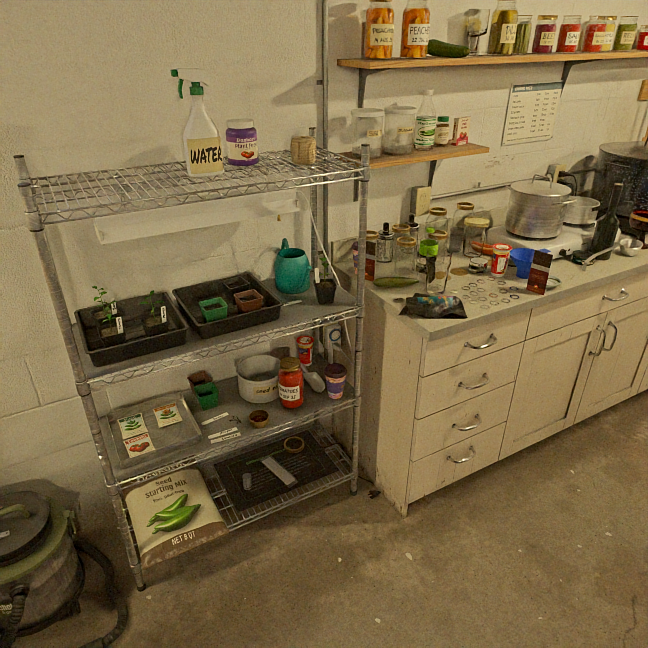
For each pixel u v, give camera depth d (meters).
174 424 1.785
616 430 2.527
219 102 1.588
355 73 1.762
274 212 1.615
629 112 2.546
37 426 1.758
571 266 2.017
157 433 1.746
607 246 2.034
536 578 1.850
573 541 1.983
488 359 1.845
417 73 1.878
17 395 1.679
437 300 1.716
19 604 1.485
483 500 2.155
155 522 1.796
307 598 1.787
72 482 1.921
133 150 1.529
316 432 2.314
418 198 2.064
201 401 1.819
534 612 1.743
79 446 1.870
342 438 2.409
